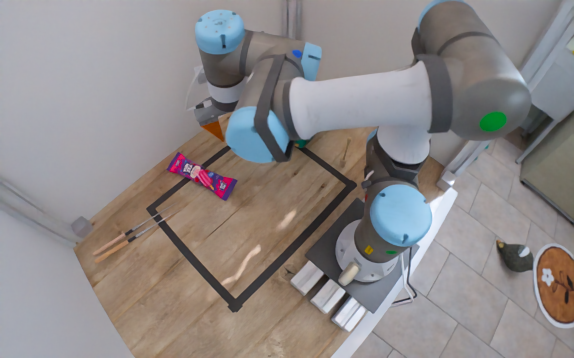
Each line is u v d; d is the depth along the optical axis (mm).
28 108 345
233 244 573
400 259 499
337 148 710
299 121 234
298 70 291
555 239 1343
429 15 235
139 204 627
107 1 349
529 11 298
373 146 406
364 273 449
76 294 427
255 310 497
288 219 603
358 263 442
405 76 198
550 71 1114
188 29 512
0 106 301
